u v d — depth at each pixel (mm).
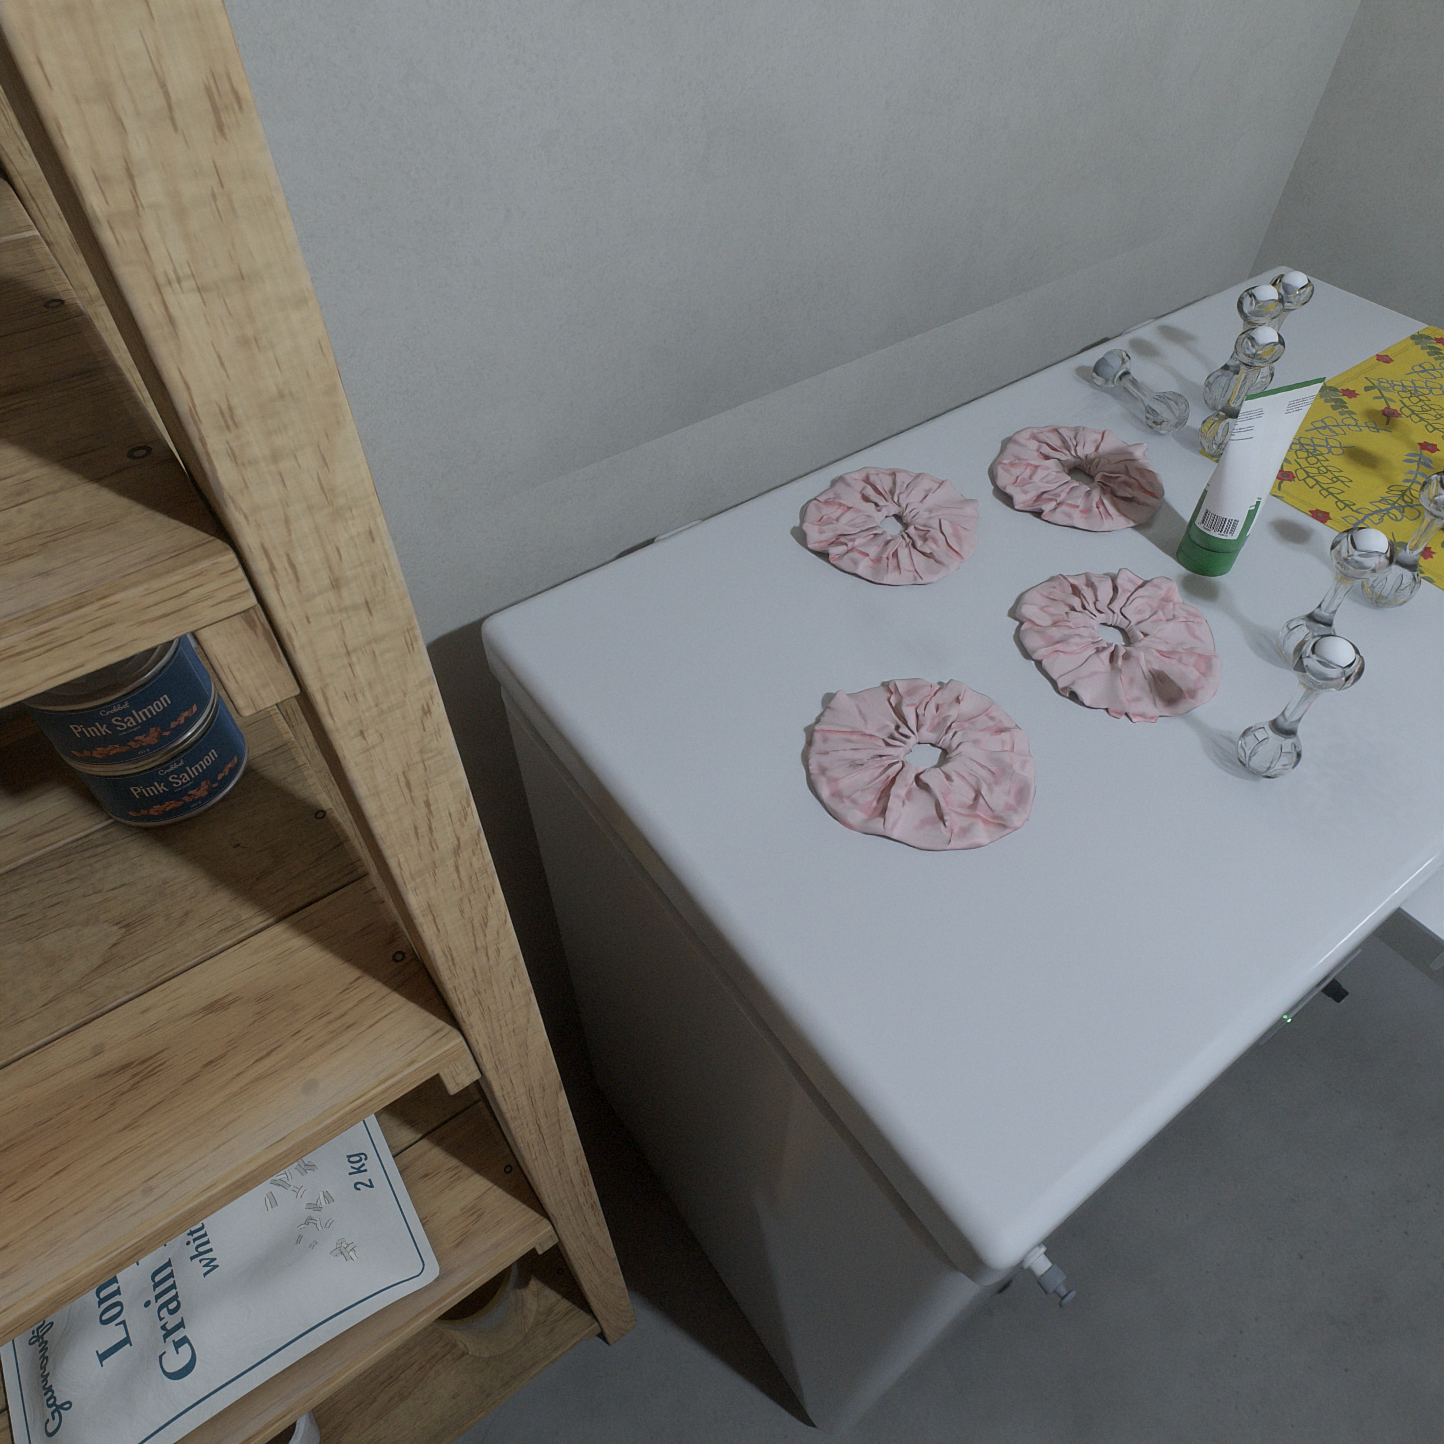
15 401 295
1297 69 992
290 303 219
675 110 629
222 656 269
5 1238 418
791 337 811
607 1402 1091
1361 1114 1296
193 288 206
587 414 738
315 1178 715
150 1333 643
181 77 183
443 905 396
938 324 910
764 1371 1110
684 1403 1090
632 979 783
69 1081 462
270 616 269
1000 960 513
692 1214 1091
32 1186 432
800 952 516
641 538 855
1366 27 989
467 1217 736
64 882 533
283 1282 664
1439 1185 1238
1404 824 569
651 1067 890
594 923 810
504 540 766
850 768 585
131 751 511
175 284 204
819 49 663
